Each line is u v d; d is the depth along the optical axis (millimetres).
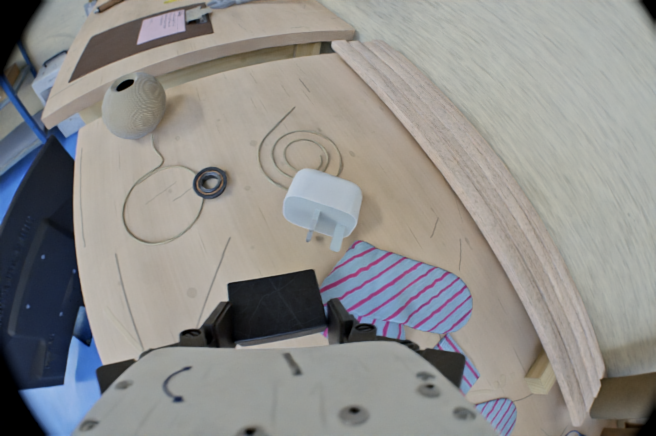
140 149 216
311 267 212
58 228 542
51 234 503
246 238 209
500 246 227
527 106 282
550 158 282
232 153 241
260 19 421
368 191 260
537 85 254
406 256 238
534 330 236
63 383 487
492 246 236
